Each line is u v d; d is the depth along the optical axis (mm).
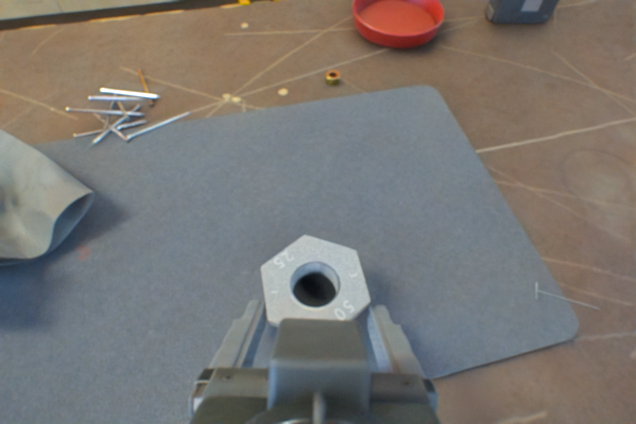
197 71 437
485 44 477
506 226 331
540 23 505
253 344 211
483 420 256
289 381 123
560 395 265
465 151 376
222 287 296
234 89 423
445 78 441
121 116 397
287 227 326
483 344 278
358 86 430
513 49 473
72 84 421
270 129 385
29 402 251
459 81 439
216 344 273
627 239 333
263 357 269
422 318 287
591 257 323
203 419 125
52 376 260
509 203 350
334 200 342
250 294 294
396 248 317
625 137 398
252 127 386
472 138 392
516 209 347
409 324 284
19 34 466
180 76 432
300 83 431
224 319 283
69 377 260
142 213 330
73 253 308
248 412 130
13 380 258
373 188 350
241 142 375
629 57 470
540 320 288
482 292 299
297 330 144
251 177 353
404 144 379
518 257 316
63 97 410
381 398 142
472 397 263
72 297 289
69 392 255
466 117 408
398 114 401
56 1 1777
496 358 273
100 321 280
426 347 276
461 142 382
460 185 354
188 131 381
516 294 298
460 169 364
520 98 426
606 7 529
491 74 447
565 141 393
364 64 451
